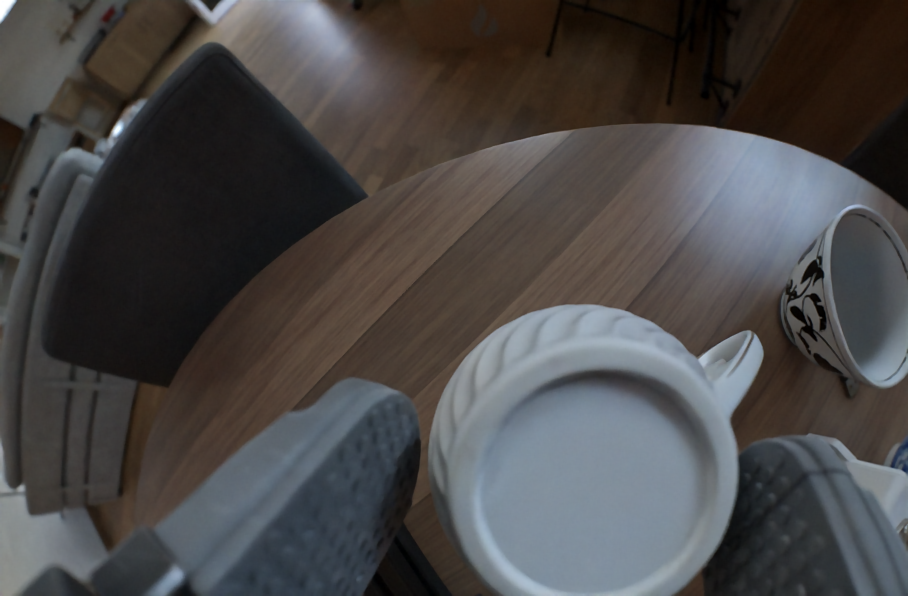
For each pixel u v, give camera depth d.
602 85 1.013
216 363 0.210
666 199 0.161
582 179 0.175
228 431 0.196
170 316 0.267
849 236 0.092
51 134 1.726
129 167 0.172
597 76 1.025
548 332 0.057
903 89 0.199
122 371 0.253
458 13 1.013
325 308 0.195
